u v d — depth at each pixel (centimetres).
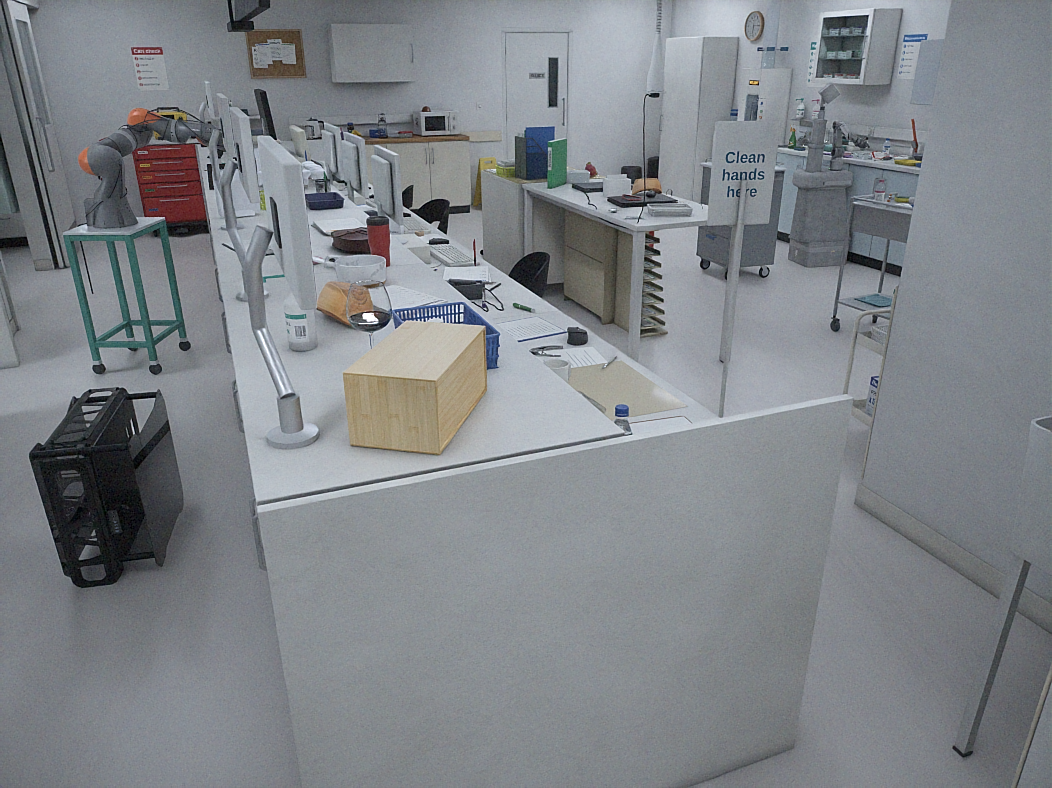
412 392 147.5
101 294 642.3
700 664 189.8
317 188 431.7
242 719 228.1
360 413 152.0
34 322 574.9
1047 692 158.9
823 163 732.1
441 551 149.9
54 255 728.4
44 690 239.1
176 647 256.2
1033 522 183.9
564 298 616.5
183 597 280.0
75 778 209.8
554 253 607.6
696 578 178.4
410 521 144.9
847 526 319.3
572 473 154.6
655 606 176.8
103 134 840.5
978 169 259.6
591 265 562.9
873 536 312.6
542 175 595.7
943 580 286.2
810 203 692.0
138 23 816.4
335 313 221.2
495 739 173.4
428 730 165.2
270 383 185.9
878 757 214.3
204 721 227.5
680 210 459.2
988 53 250.3
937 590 280.9
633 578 171.1
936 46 641.3
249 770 211.8
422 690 160.6
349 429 154.0
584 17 984.2
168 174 819.1
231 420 416.8
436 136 927.7
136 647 256.3
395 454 152.2
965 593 279.2
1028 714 227.9
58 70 805.8
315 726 153.9
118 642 258.6
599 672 177.9
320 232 346.7
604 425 163.6
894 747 217.4
